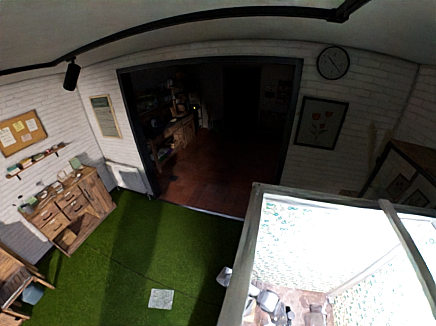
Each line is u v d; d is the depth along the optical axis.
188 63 1.368
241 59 1.237
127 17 0.504
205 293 1.563
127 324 1.217
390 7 0.289
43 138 1.569
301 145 1.511
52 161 1.744
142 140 2.233
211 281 1.674
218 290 1.594
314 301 0.840
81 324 1.116
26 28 0.307
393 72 0.908
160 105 3.659
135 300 1.436
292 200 0.450
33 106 1.378
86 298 1.346
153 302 1.443
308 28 0.710
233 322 0.206
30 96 1.315
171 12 0.532
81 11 0.349
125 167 2.438
